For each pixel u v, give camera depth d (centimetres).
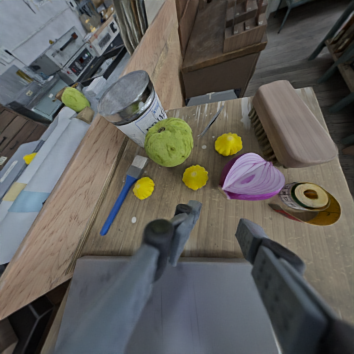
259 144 15.4
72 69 117.5
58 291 21.5
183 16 60.4
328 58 111.4
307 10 149.4
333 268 9.3
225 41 46.1
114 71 50.3
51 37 133.0
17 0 108.6
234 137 14.0
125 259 14.4
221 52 51.0
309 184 10.5
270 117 12.3
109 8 174.2
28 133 98.9
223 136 15.3
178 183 17.3
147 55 33.4
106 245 17.3
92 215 21.8
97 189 22.2
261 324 8.6
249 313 9.0
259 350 8.2
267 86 13.7
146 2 34.6
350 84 80.0
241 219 6.0
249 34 43.1
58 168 21.3
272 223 11.7
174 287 11.4
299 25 143.4
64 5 141.0
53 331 15.0
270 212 12.1
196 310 10.2
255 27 41.4
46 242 15.6
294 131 10.6
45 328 17.4
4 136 87.5
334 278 9.1
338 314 8.4
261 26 40.7
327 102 95.5
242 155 9.9
